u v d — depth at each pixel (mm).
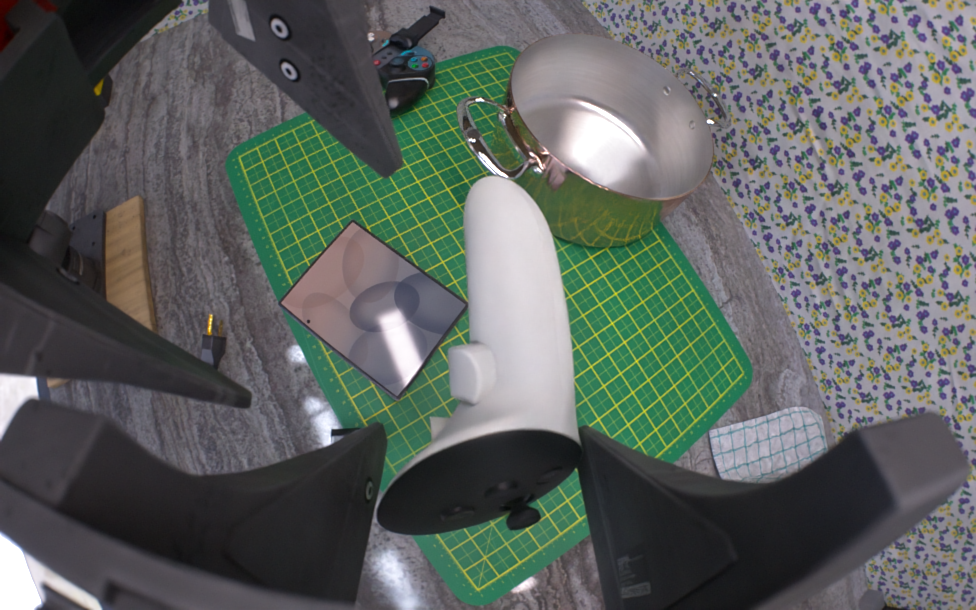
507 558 385
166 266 398
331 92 93
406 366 416
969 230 247
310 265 425
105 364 51
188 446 353
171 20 481
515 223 122
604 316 478
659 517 74
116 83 445
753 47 419
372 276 436
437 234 468
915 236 317
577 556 399
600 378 457
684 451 451
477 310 121
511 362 114
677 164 509
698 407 470
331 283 424
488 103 389
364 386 408
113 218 381
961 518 281
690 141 476
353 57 80
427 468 101
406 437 402
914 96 256
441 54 554
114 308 76
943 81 215
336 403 398
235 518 51
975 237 242
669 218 542
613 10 607
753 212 542
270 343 403
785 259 516
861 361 434
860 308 419
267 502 61
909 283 340
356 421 397
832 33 311
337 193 460
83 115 61
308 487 76
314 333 405
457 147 506
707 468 453
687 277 517
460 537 383
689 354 487
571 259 491
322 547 80
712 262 537
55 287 51
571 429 118
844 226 408
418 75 487
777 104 430
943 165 255
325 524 83
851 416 466
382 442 135
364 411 401
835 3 286
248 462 364
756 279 547
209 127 455
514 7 621
